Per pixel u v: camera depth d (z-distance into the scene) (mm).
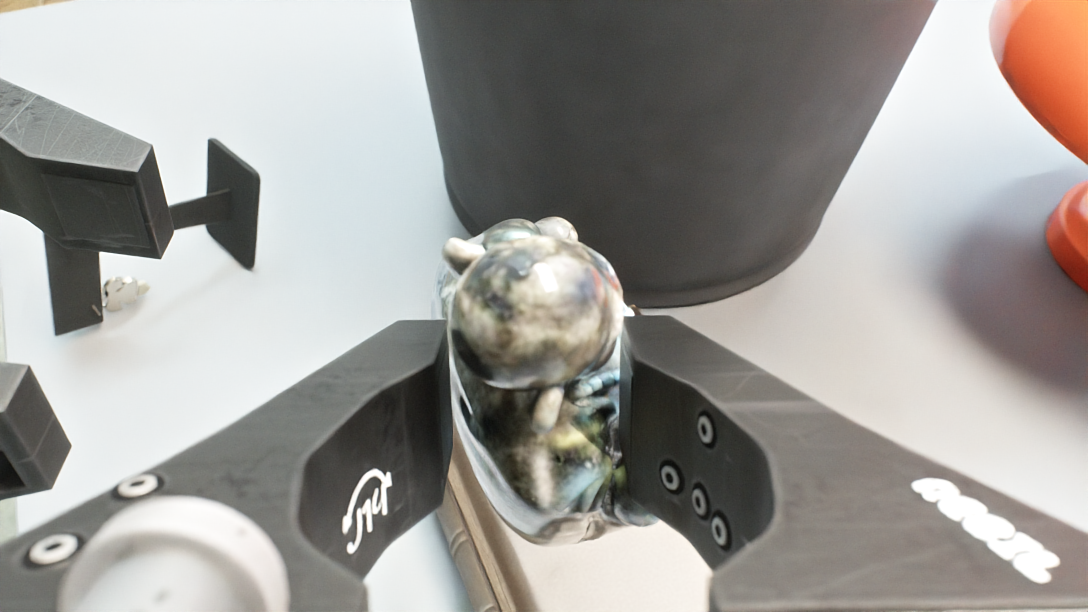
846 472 91
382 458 117
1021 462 394
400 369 121
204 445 99
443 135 439
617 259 416
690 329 137
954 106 579
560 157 369
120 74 573
